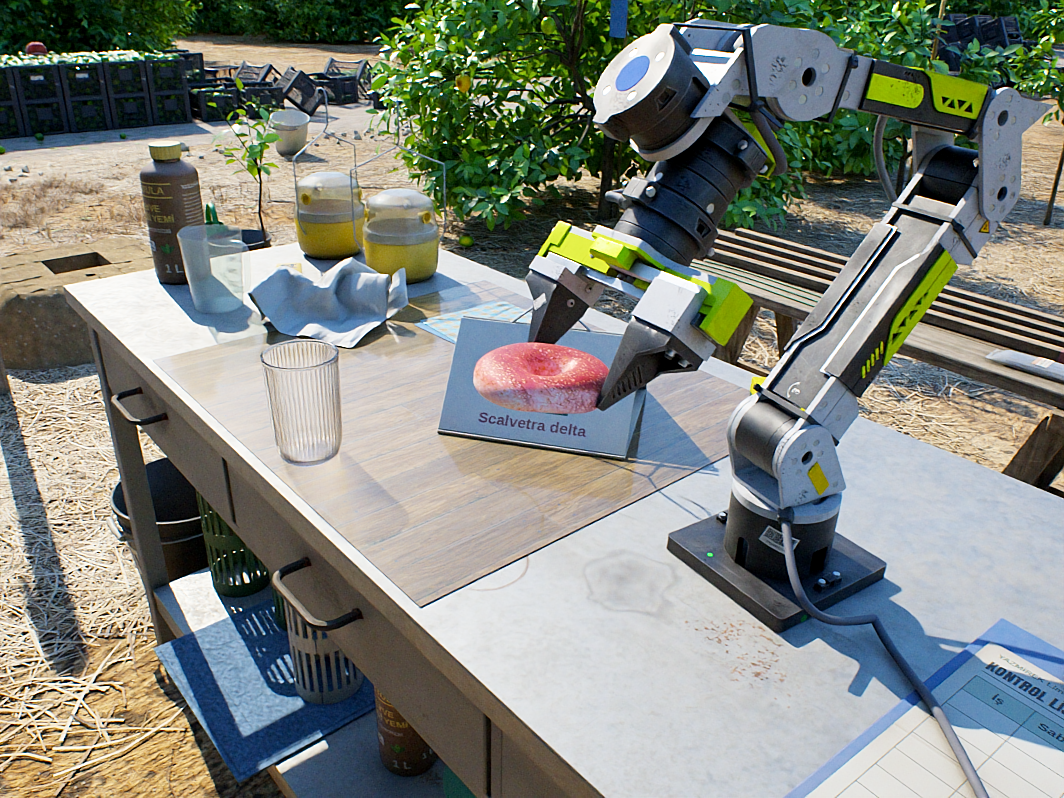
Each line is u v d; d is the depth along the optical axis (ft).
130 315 4.333
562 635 2.286
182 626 5.223
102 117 25.342
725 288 1.634
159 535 5.846
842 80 1.835
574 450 3.154
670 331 1.639
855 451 3.228
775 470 2.273
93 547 6.961
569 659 2.205
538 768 2.185
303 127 21.921
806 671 2.181
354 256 5.321
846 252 15.165
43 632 6.032
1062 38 16.059
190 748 5.179
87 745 5.177
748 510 2.407
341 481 2.948
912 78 1.913
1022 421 9.432
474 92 14.293
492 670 2.163
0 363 9.299
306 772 4.283
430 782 4.250
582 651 2.232
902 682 2.151
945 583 2.517
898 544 2.691
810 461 2.295
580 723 2.014
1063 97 15.773
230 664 4.927
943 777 1.866
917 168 2.338
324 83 32.428
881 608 2.410
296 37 57.827
